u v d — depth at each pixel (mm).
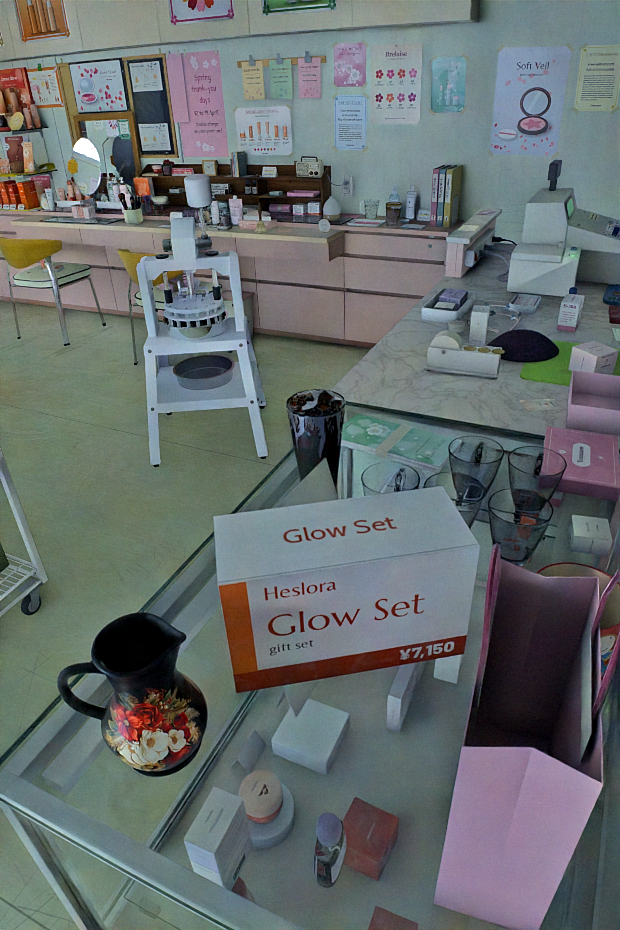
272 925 477
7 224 4680
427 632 660
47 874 675
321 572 586
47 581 2168
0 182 4568
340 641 642
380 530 632
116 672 501
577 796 351
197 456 2867
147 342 2607
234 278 2557
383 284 3658
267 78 3663
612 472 950
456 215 3533
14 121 4303
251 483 2660
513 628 524
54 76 4231
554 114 3145
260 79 3670
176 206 4361
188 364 2943
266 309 4090
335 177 3803
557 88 3080
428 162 3532
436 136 3442
